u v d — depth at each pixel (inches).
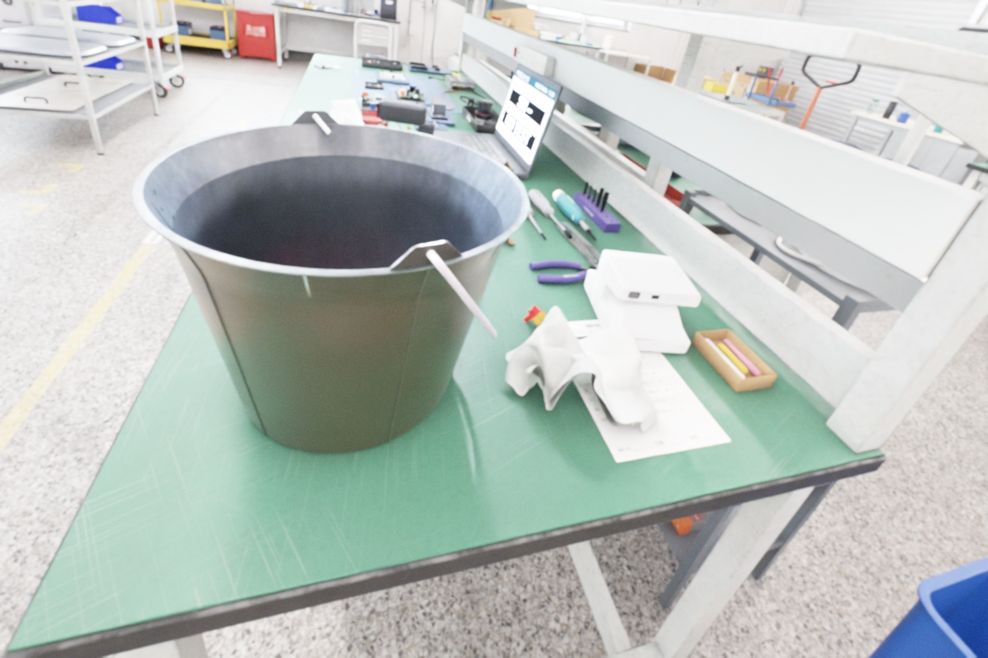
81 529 13.02
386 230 22.81
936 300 17.31
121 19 147.51
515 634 37.19
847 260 20.62
